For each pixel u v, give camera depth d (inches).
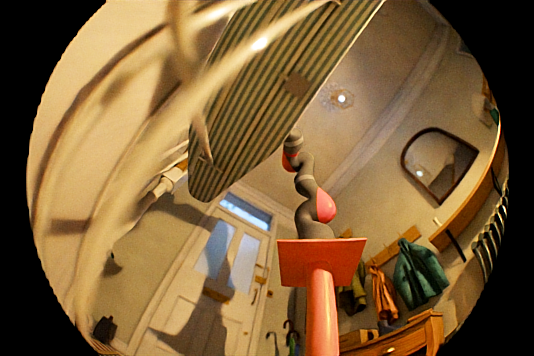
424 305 25.75
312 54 17.62
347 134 93.43
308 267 25.68
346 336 31.32
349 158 98.96
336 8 14.15
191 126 24.04
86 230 13.39
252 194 118.83
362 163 86.13
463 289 17.35
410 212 46.38
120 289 39.57
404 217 47.77
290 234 109.79
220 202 97.97
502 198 12.17
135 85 12.34
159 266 54.32
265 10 15.54
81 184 11.13
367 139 91.48
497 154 15.20
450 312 16.88
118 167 15.73
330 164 103.55
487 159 22.66
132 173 4.46
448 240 27.81
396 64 69.46
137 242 55.39
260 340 51.52
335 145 97.60
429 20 44.70
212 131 24.03
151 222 65.11
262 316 59.50
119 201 4.22
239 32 17.27
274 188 117.05
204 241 73.86
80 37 3.14
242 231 90.82
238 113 22.36
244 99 21.38
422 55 61.54
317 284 21.91
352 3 13.29
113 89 4.82
